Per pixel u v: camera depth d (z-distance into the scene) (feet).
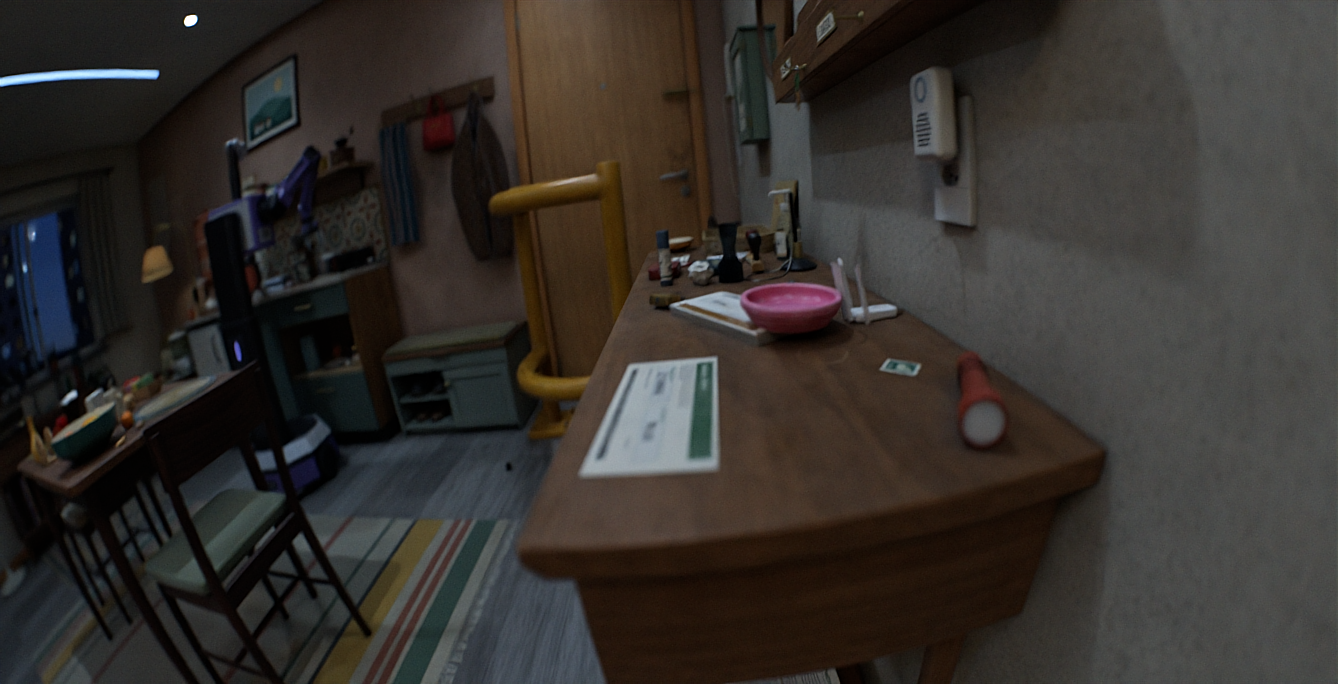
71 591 2.323
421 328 8.242
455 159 6.892
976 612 1.036
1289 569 0.266
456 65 6.866
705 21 6.803
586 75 7.043
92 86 2.999
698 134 7.324
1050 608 0.996
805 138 3.284
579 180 4.799
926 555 0.960
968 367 1.129
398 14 6.476
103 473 1.483
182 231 7.298
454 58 6.825
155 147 6.517
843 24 1.595
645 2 6.693
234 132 6.776
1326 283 0.222
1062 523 0.983
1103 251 0.798
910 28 1.358
